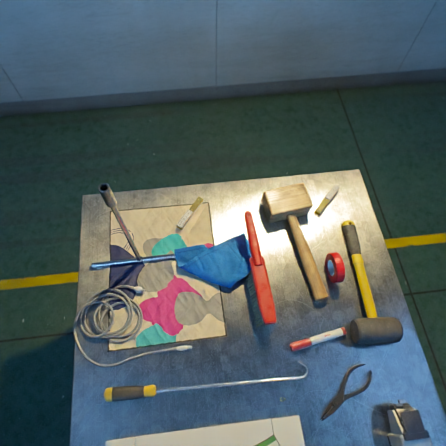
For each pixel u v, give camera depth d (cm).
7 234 185.2
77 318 85.0
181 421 76.3
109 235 95.0
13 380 155.0
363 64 217.1
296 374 80.5
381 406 77.8
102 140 212.4
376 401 78.3
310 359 81.9
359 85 231.5
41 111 220.2
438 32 203.0
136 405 77.5
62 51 186.7
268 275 90.6
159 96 220.4
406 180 201.9
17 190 196.9
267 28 188.6
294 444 72.8
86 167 203.9
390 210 193.4
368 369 81.1
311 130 217.1
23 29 174.1
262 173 203.1
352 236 92.6
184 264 88.8
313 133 216.1
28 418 148.8
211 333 84.2
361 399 78.4
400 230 188.2
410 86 233.9
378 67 220.5
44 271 176.7
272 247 94.0
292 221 93.4
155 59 197.4
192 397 78.3
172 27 182.0
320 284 86.8
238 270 88.2
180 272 90.7
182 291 88.5
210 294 88.3
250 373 80.5
